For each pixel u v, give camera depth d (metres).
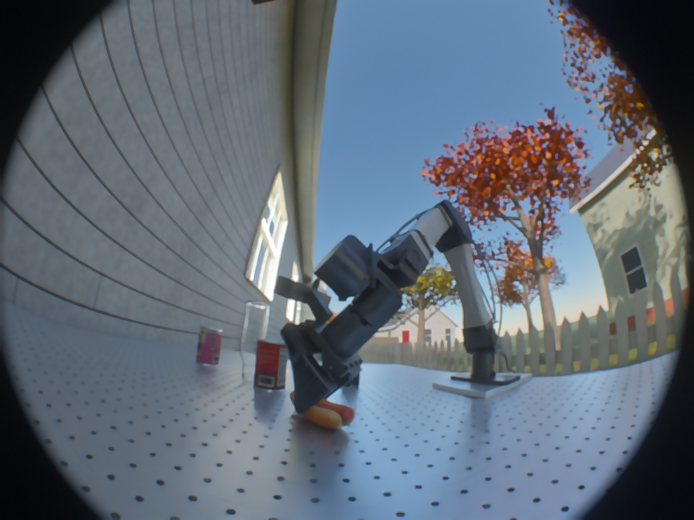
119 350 0.223
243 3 0.314
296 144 2.658
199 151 0.717
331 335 0.243
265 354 0.360
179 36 0.207
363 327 0.235
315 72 1.511
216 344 0.461
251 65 0.809
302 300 0.276
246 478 0.076
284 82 1.523
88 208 0.218
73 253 0.183
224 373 0.400
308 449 0.141
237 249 1.454
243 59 0.691
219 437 0.123
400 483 0.084
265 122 1.439
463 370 1.475
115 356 0.183
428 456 0.118
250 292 1.868
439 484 0.073
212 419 0.155
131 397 0.107
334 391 0.273
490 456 0.086
